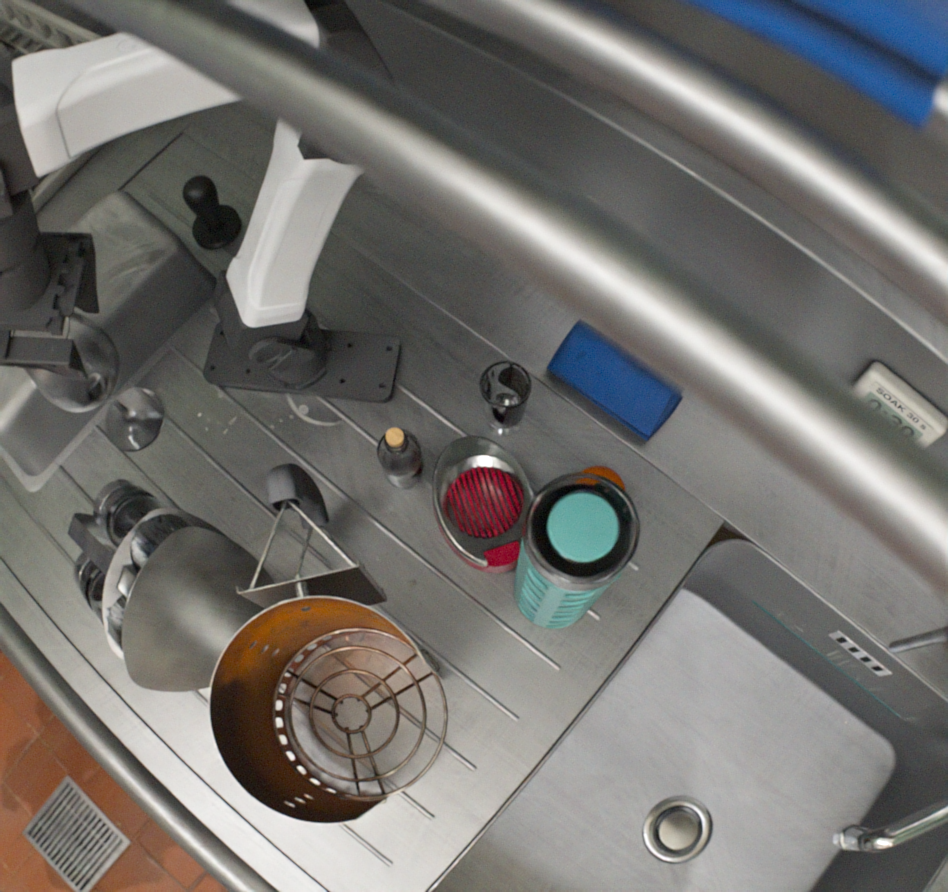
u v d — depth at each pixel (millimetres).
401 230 879
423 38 640
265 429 811
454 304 849
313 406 819
